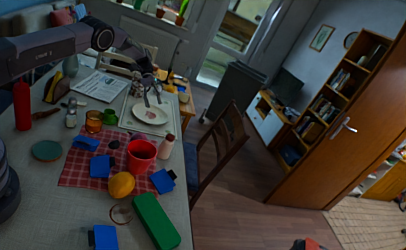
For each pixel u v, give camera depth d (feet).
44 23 5.405
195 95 11.455
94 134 2.715
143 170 2.457
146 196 2.204
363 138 5.464
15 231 1.449
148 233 1.951
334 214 7.784
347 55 7.232
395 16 6.310
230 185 6.730
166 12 10.080
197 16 10.162
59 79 2.832
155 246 1.900
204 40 10.921
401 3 6.007
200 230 4.975
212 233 5.040
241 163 7.997
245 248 5.051
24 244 1.414
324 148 5.444
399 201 10.996
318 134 8.480
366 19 7.551
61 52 1.478
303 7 10.471
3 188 1.412
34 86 2.935
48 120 2.550
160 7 9.923
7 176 1.478
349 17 8.384
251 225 5.737
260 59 11.957
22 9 5.081
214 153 7.789
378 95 4.610
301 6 10.430
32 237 1.488
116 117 3.166
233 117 4.185
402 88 4.588
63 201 1.854
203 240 4.788
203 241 4.767
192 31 10.547
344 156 5.805
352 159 5.964
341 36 8.646
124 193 2.056
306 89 10.015
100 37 1.711
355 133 5.284
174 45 10.473
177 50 10.763
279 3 10.528
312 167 5.864
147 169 2.622
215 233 5.073
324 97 8.078
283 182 6.148
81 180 2.112
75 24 1.604
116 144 2.601
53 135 2.403
